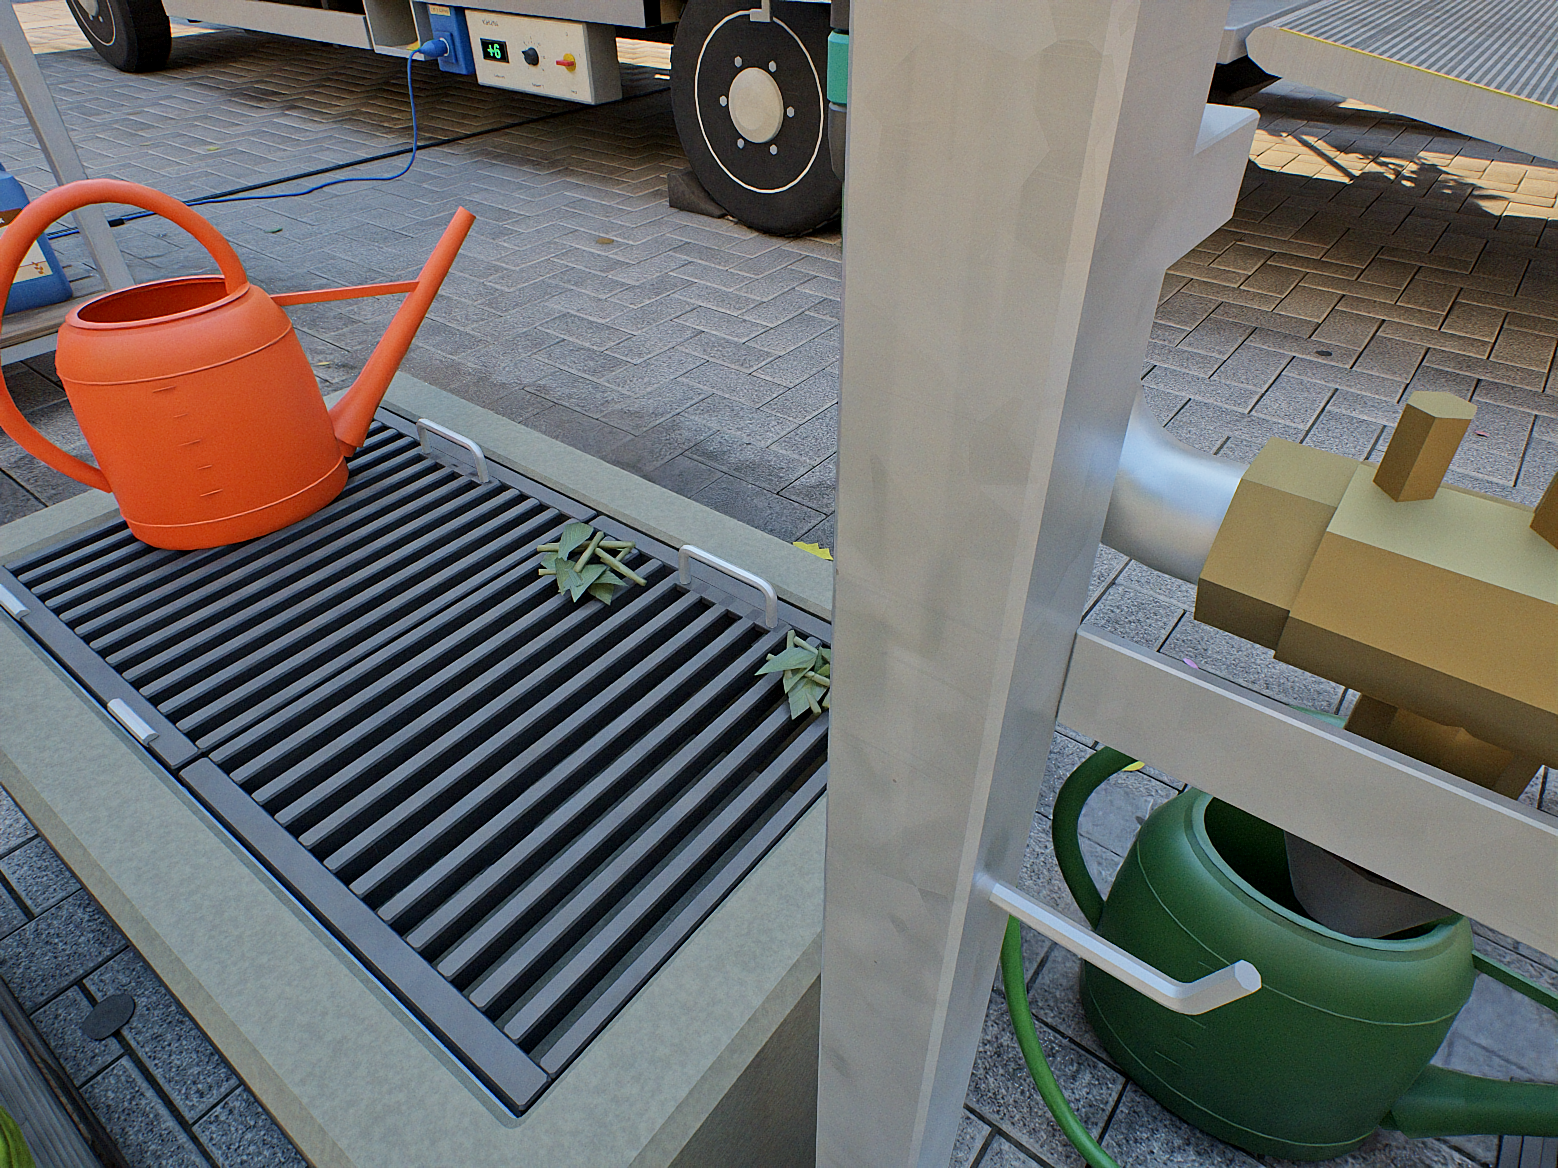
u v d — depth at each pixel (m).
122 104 4.124
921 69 0.155
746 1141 0.572
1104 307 0.171
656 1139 0.482
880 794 0.264
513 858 0.620
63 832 0.638
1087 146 0.145
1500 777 0.214
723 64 2.436
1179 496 0.233
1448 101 1.610
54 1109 0.703
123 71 4.733
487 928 0.580
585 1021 0.533
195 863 0.613
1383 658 0.207
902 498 0.204
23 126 3.798
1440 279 2.357
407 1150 0.477
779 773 0.675
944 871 0.264
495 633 0.821
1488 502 0.202
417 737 0.711
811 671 0.734
